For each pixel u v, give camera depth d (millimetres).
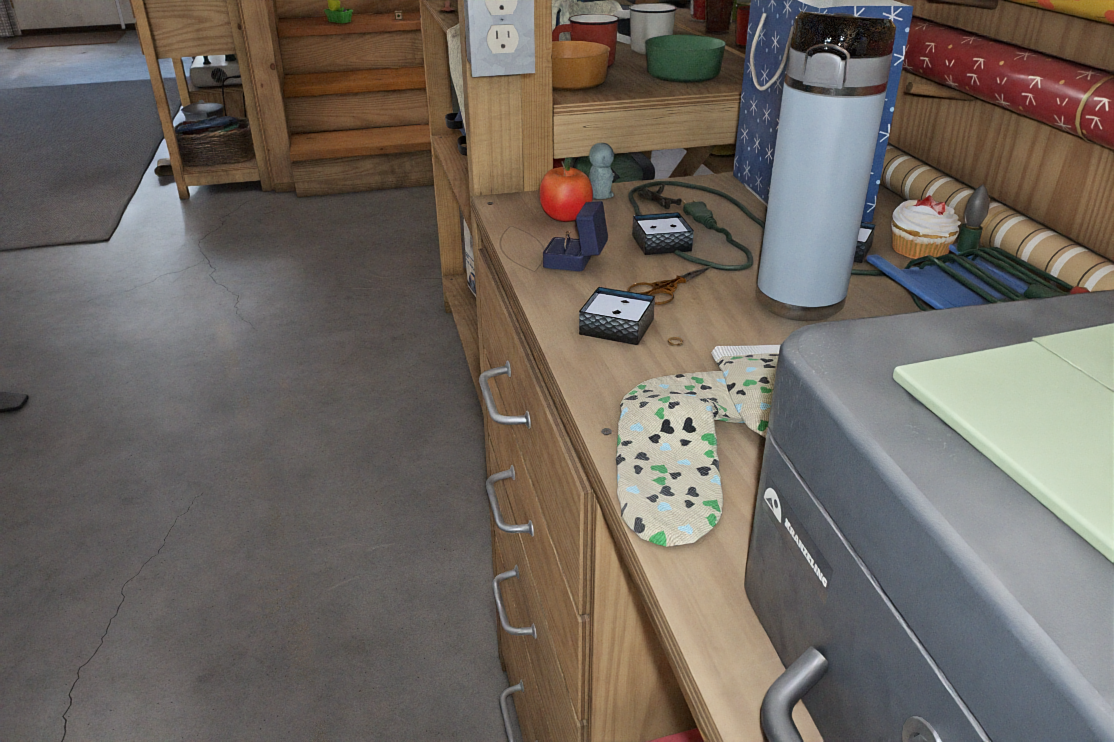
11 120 4601
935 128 1002
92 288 2833
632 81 1333
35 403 2246
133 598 1658
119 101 4918
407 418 2175
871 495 334
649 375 690
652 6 1518
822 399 368
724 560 512
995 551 284
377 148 3509
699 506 541
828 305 748
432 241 3142
